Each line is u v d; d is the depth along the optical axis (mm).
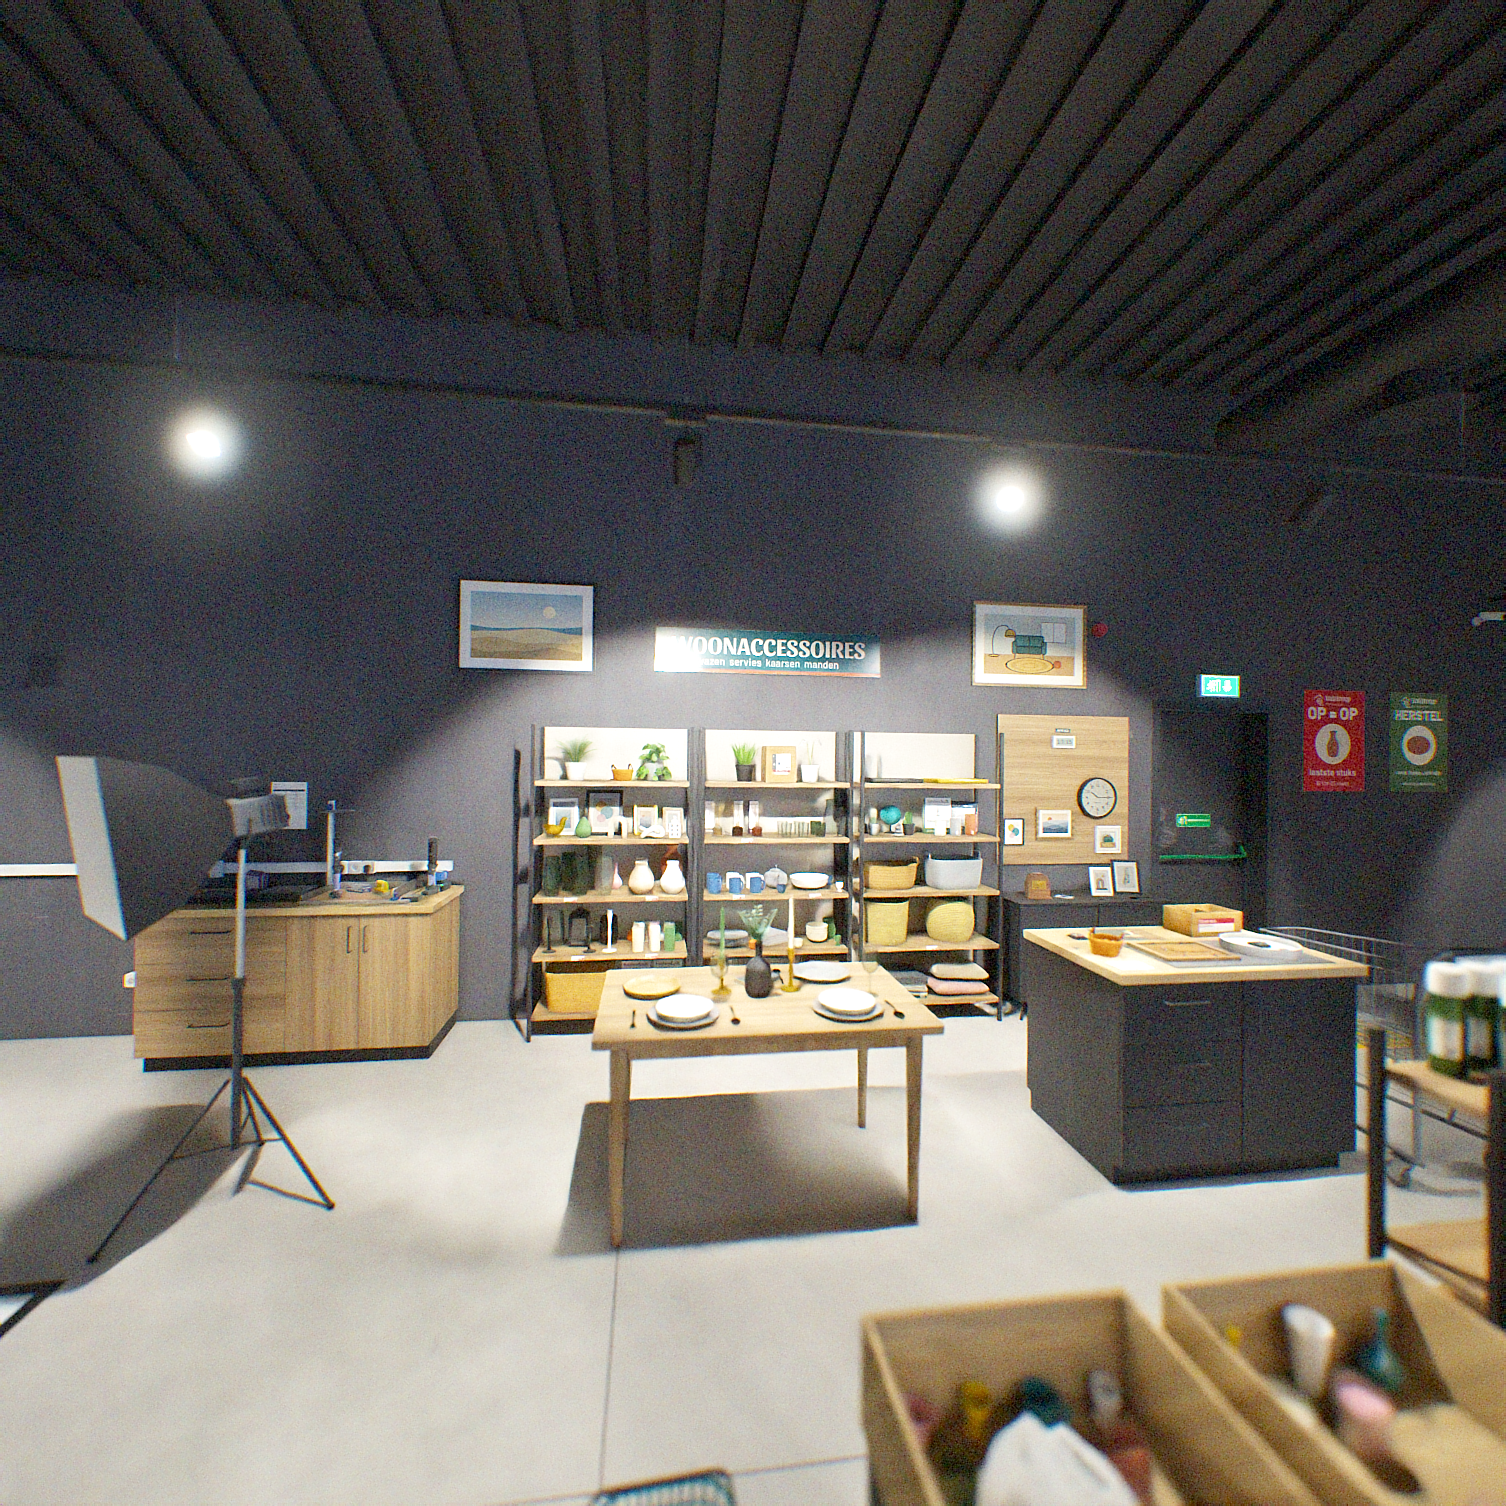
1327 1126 2846
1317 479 5335
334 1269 2275
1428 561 5473
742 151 3252
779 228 3632
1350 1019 2865
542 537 4504
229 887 4223
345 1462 1655
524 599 4471
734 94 2903
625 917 4552
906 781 4488
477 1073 3691
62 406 4115
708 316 4362
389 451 4374
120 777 2142
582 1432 1736
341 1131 3108
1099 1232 2498
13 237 3760
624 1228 2489
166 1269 2266
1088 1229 2513
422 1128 3141
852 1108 3366
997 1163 2920
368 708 4344
